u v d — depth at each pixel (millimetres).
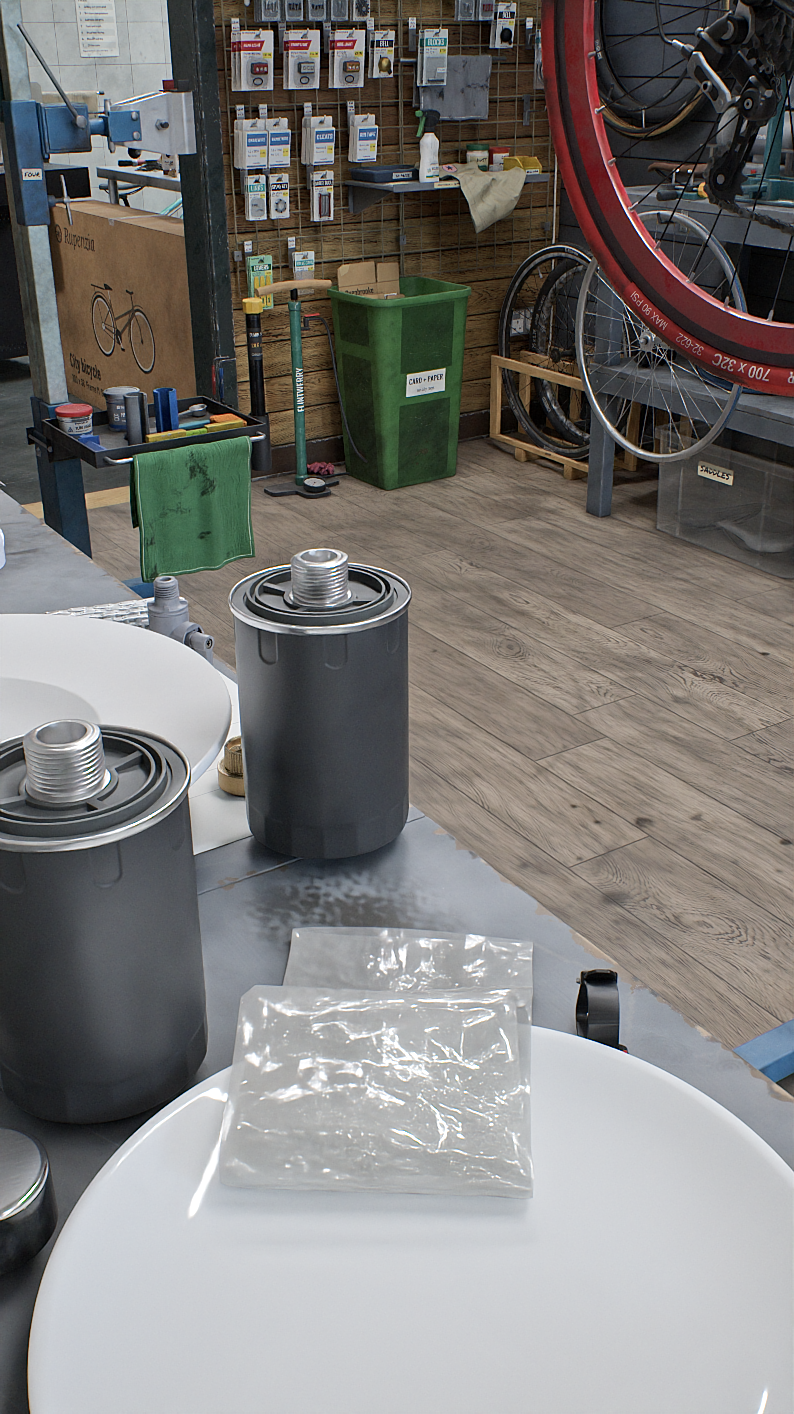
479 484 4355
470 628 3286
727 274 3251
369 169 4184
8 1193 391
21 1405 369
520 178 4161
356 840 594
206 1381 366
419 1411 358
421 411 4249
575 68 1403
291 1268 400
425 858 614
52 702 676
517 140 4497
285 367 4339
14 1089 456
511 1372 368
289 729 569
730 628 3268
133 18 7082
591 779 2607
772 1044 1817
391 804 600
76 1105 447
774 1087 477
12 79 2402
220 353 4180
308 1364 371
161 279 4513
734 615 3341
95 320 5117
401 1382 366
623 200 1405
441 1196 424
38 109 2435
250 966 543
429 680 3020
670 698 2924
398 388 4158
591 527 3958
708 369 1361
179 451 2474
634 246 1402
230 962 546
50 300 2583
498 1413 357
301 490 4271
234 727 733
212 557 2581
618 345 3826
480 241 4565
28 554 988
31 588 926
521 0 4313
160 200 7516
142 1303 386
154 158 7412
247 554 2633
